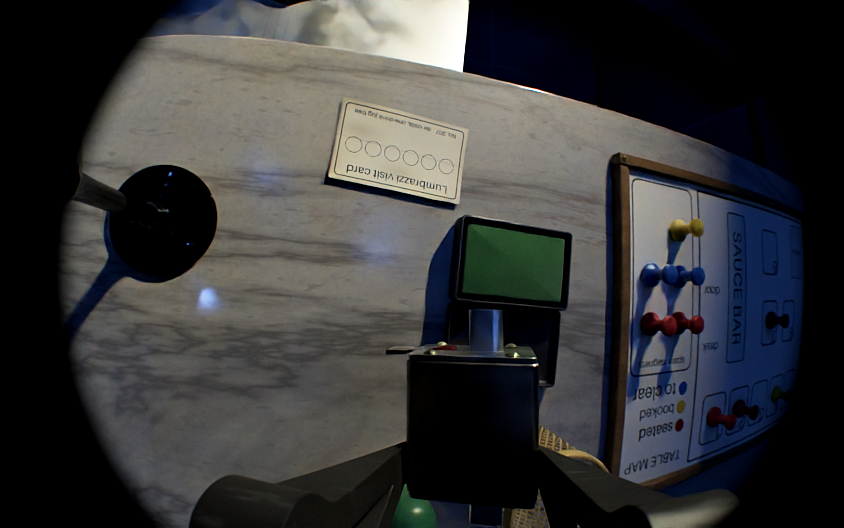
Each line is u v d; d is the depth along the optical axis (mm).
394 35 380
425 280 241
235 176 207
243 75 208
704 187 325
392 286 234
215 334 201
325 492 72
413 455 110
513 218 263
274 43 214
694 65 1557
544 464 102
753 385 347
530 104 271
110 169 183
